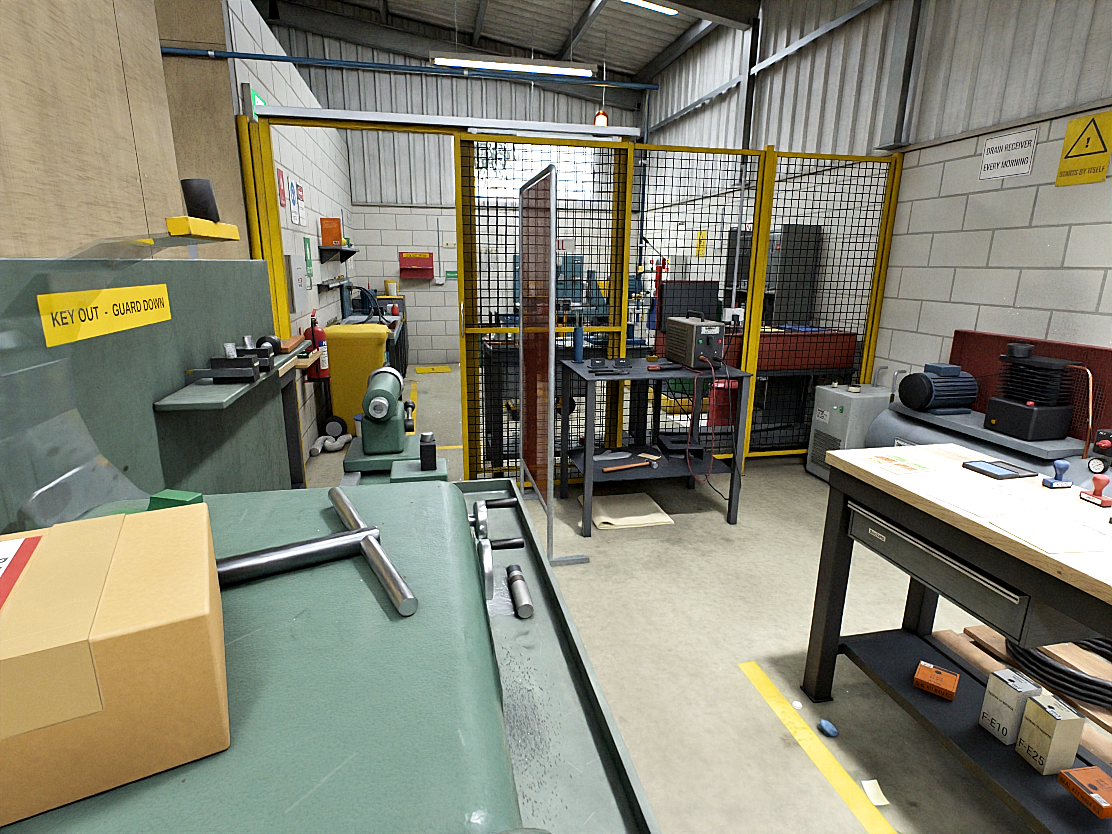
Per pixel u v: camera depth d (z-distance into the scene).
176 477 0.858
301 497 0.412
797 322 4.699
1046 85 2.889
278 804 0.179
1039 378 2.667
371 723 0.211
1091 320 2.734
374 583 0.303
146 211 1.167
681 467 3.292
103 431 0.672
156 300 0.817
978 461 1.690
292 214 4.098
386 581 0.289
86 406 0.641
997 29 3.119
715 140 6.082
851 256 4.249
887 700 1.970
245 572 0.298
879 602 2.545
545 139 3.243
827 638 1.903
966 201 3.336
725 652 2.205
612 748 0.764
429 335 8.266
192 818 0.175
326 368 4.257
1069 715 1.413
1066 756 1.431
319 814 0.176
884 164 3.910
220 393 0.856
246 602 0.285
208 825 0.173
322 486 3.783
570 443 3.730
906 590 2.641
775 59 4.868
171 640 0.181
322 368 4.225
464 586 0.306
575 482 3.792
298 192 4.331
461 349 3.431
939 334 3.547
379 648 0.252
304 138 4.682
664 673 2.089
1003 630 1.315
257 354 1.017
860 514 1.740
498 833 0.153
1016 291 3.076
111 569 0.209
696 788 1.632
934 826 1.528
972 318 3.329
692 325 3.122
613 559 2.890
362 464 1.295
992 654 2.119
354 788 0.185
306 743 0.202
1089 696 1.729
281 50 4.004
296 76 4.469
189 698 0.188
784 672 2.101
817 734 1.824
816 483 3.927
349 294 6.688
